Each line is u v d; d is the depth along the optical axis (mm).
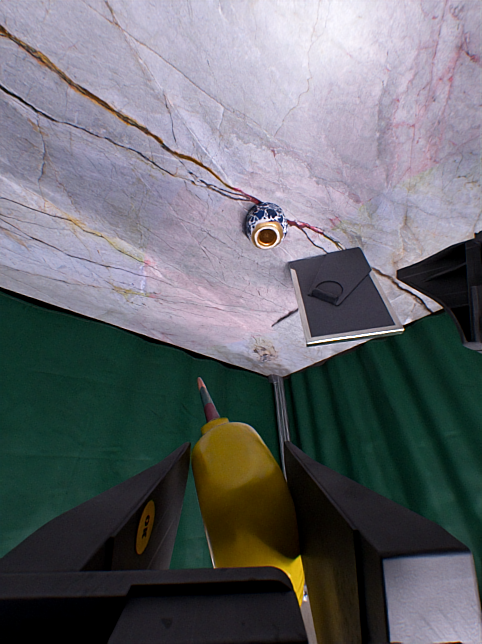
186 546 493
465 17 216
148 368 625
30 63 229
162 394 606
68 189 326
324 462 683
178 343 679
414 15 214
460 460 478
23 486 377
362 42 227
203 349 714
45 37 216
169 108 262
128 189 330
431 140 297
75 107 257
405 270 274
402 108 270
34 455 402
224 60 234
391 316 331
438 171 327
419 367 596
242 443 113
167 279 473
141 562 64
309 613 659
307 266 429
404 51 233
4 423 399
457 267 215
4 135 274
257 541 84
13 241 388
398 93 259
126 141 285
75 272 448
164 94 252
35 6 201
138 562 62
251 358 776
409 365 612
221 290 506
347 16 214
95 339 553
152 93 251
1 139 277
